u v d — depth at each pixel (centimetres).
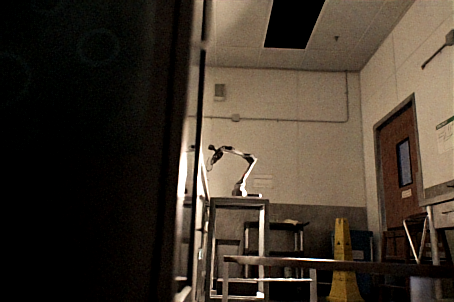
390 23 434.6
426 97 362.2
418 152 370.9
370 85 502.4
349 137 520.6
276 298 415.1
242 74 541.9
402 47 416.1
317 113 528.8
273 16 428.3
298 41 475.4
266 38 471.3
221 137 517.3
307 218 491.0
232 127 521.3
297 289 426.9
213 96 532.1
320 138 519.5
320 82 540.9
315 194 499.6
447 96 328.1
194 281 189.8
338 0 399.4
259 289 318.1
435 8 353.5
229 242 429.2
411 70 393.7
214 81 538.0
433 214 237.8
